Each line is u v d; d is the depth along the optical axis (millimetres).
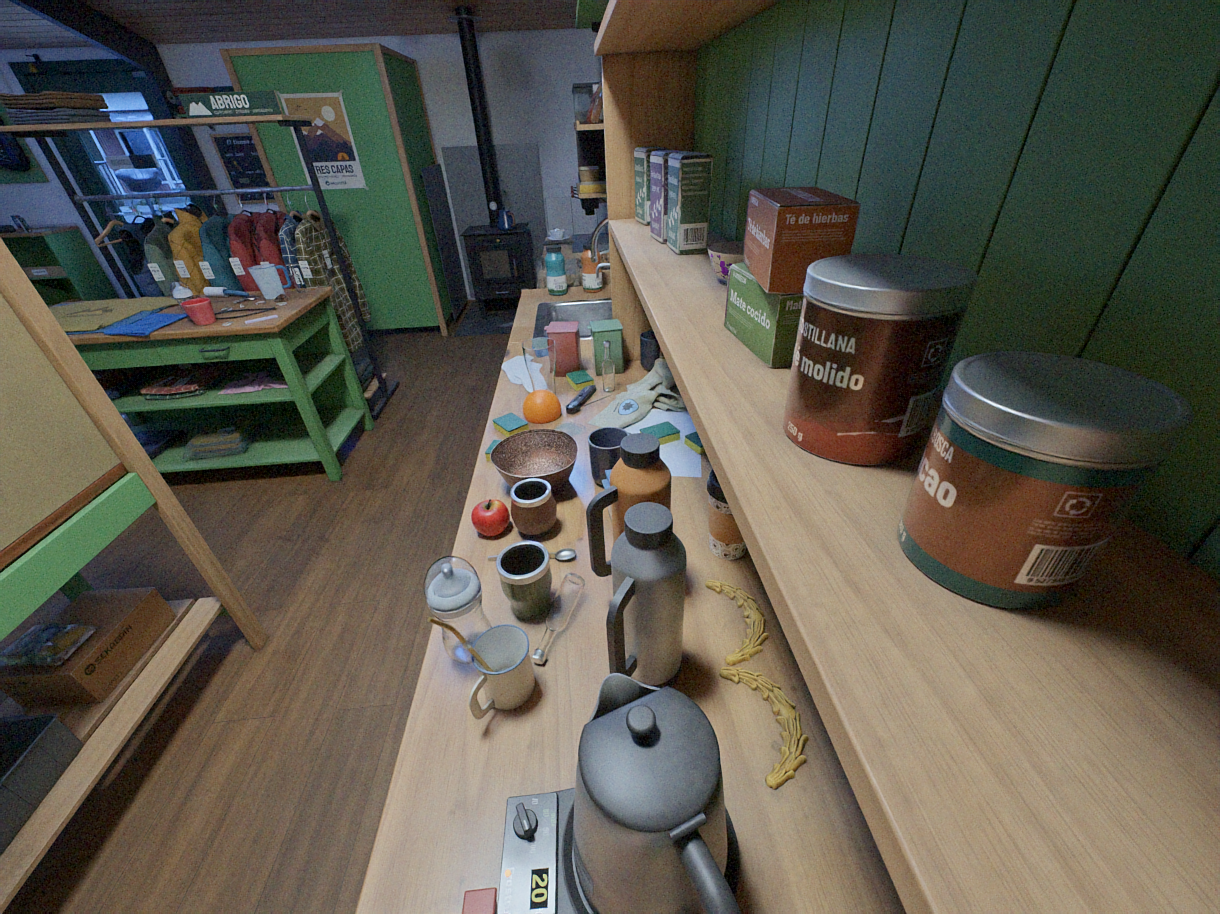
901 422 344
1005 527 234
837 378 339
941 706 216
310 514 2468
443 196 4669
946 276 317
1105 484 209
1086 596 260
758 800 552
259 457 2648
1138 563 277
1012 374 243
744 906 479
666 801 365
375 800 1392
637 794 369
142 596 1560
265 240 2690
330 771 1461
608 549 888
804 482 351
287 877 1257
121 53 3795
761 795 556
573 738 617
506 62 4342
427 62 4303
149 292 2790
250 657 1797
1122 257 298
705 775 379
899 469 359
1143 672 225
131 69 4183
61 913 1222
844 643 243
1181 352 273
